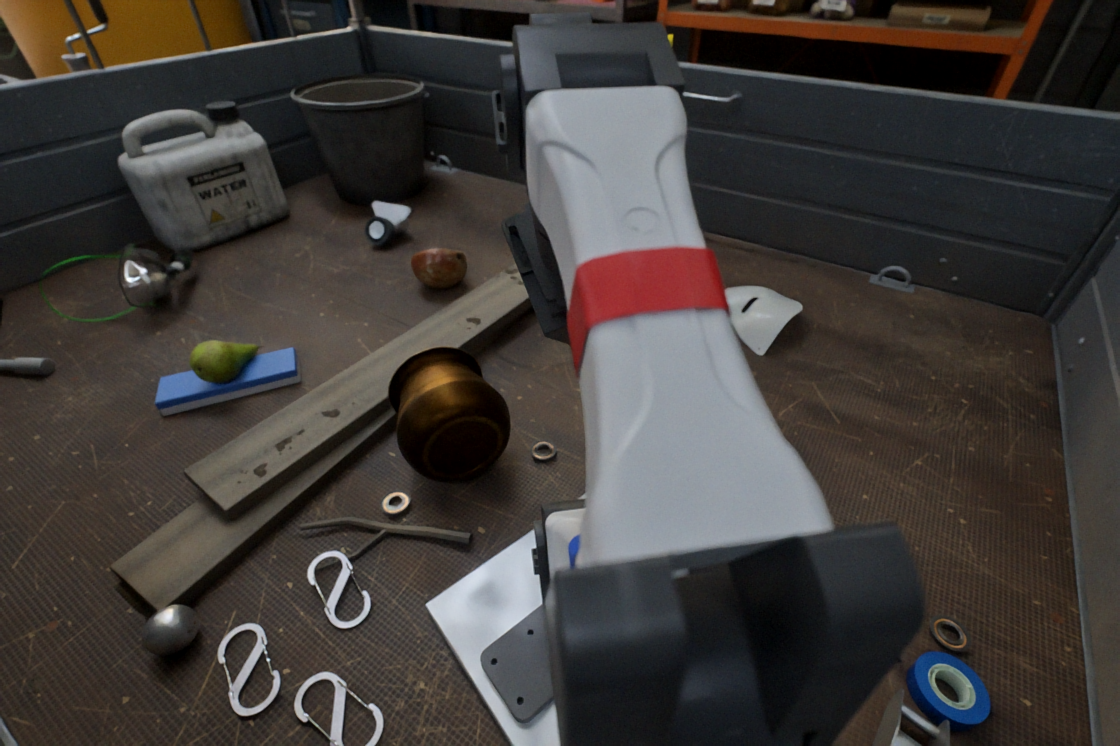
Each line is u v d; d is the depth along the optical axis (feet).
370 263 3.545
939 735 1.419
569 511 1.379
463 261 3.238
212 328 2.979
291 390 2.584
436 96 4.580
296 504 2.031
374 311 3.107
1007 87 5.368
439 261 3.075
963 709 1.479
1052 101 6.235
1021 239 2.920
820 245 3.517
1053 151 2.658
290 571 1.863
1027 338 2.898
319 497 2.102
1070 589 1.809
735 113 3.361
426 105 4.695
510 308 2.872
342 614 1.747
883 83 6.996
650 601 0.409
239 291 3.278
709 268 0.575
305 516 2.035
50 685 1.585
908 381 2.628
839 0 5.870
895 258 3.314
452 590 1.769
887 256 3.333
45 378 2.654
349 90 4.393
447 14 9.946
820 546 0.436
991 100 2.692
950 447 2.298
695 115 3.500
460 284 3.338
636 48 0.748
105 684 1.587
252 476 2.003
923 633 1.698
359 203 4.253
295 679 1.597
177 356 2.787
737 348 0.546
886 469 2.206
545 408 2.486
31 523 2.013
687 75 3.393
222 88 3.881
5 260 3.224
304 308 3.133
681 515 0.452
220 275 3.427
